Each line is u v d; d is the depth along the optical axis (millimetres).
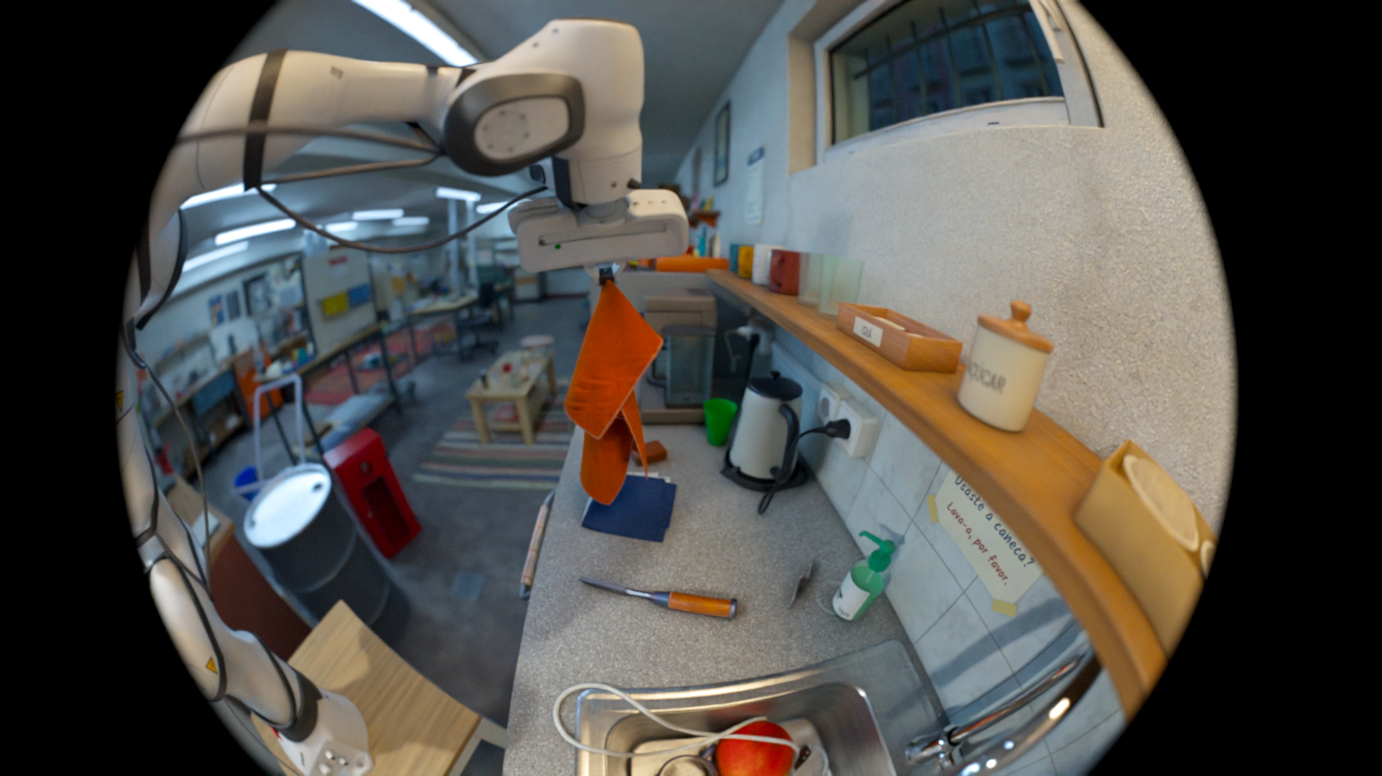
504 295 7509
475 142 175
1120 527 58
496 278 4885
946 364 299
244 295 1824
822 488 735
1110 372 134
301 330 2851
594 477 560
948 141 291
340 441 1769
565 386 3308
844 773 255
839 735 313
